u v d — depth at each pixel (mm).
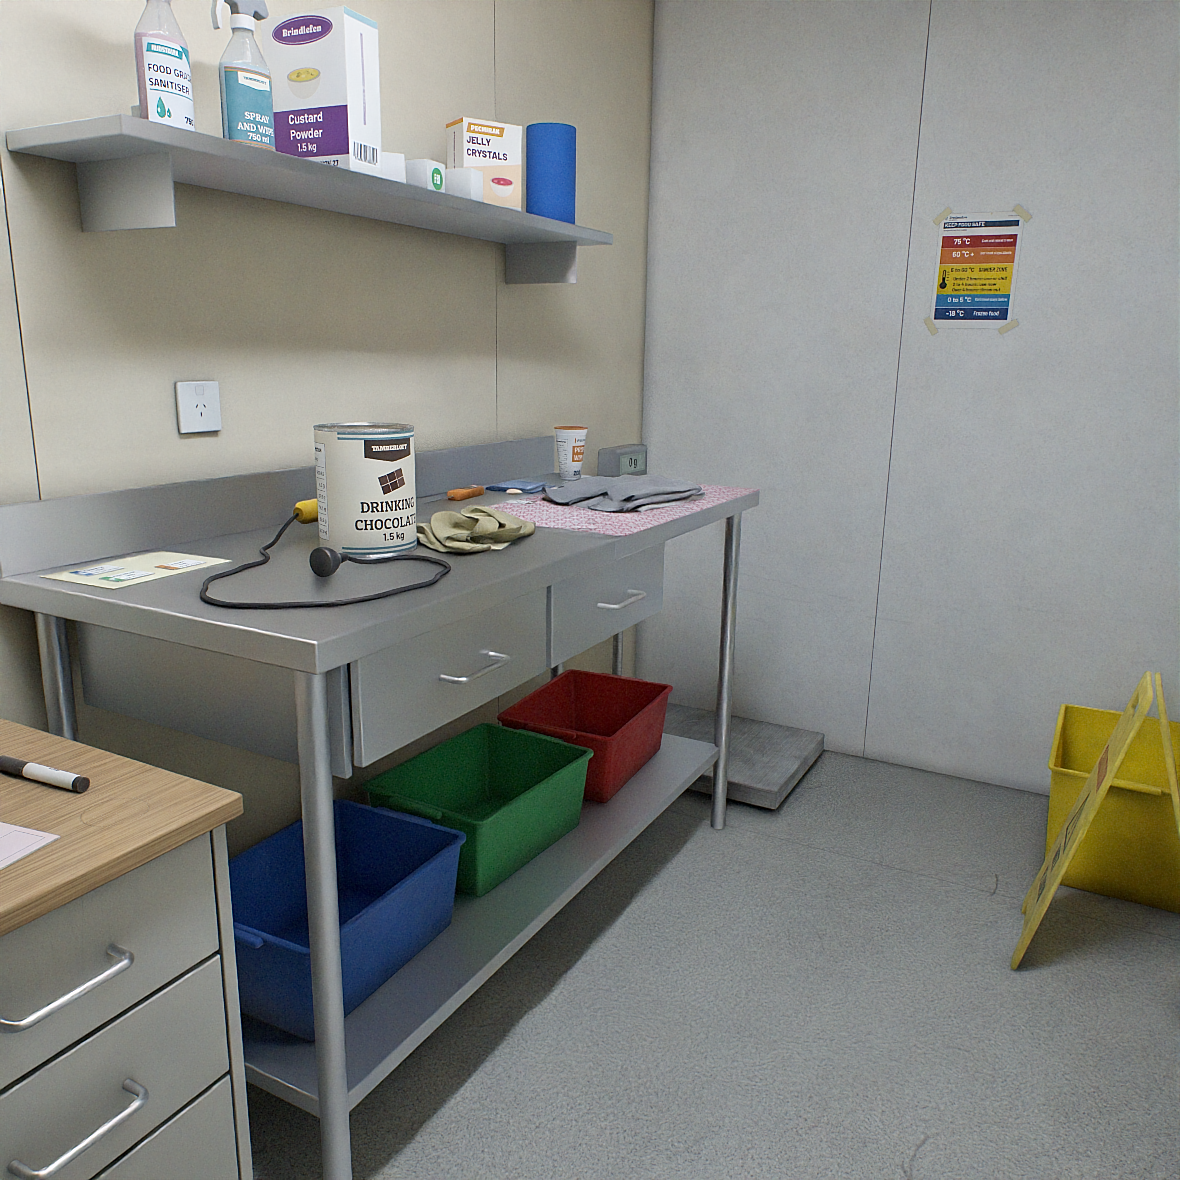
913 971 1986
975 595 2785
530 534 1714
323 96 1559
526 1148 1529
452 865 1677
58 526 1420
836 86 2691
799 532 2997
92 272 1452
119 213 1384
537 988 1914
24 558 1381
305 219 1803
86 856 936
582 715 2579
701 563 3176
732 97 2832
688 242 2982
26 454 1399
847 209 2742
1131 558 2576
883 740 3002
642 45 2853
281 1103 1612
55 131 1267
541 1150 1526
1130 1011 1875
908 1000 1896
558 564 1548
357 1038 1434
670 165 2960
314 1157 1505
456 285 2225
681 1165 1502
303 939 1664
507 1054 1733
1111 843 2240
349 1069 1372
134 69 1469
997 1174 1495
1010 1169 1505
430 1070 1691
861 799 2755
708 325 3004
